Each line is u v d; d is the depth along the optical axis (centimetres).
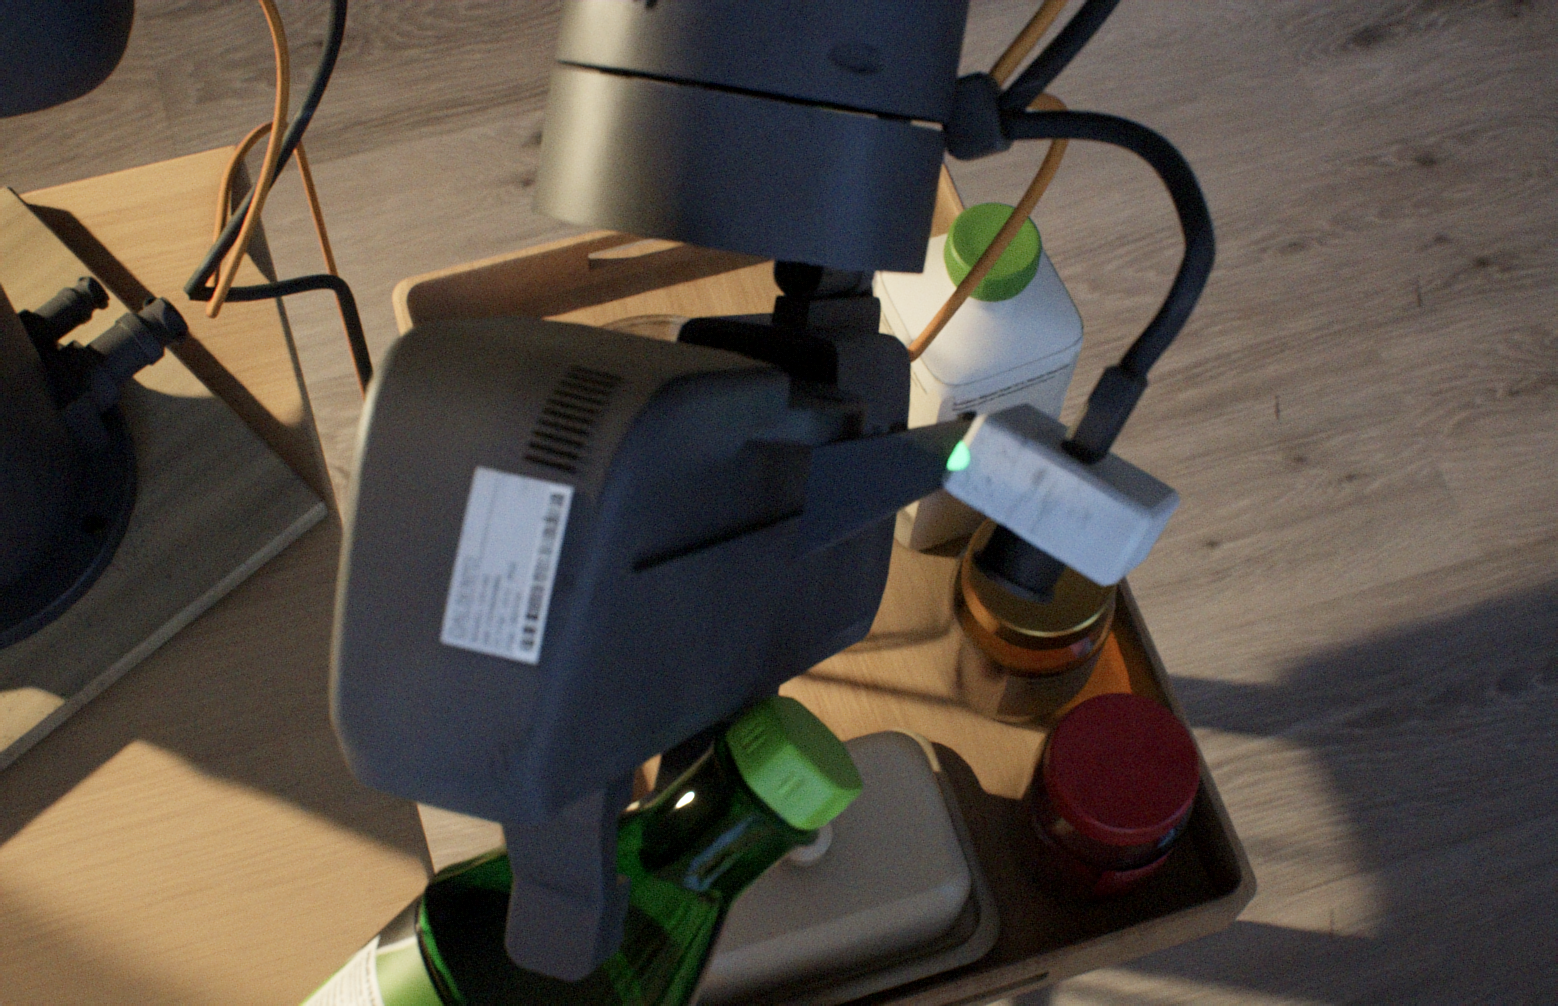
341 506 156.5
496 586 32.9
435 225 167.4
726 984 91.0
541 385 33.6
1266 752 150.5
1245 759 150.2
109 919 67.1
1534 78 177.3
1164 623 154.5
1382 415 162.7
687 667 38.7
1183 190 38.7
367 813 68.9
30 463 66.9
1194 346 164.9
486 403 33.5
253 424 75.0
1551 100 176.4
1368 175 172.5
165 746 69.7
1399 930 145.1
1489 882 146.8
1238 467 160.4
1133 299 166.5
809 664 46.5
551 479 32.8
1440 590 156.4
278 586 72.3
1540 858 147.7
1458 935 145.1
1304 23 179.0
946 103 40.0
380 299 164.3
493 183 169.3
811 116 37.6
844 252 38.4
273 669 71.0
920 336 55.4
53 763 69.3
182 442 73.5
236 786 69.1
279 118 69.3
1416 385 164.0
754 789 41.6
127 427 72.8
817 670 102.8
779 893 91.5
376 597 33.6
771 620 43.0
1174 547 157.3
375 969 43.3
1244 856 95.6
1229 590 155.9
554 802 34.0
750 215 37.7
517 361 34.1
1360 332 165.9
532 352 34.3
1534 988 143.7
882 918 91.4
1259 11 179.4
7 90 48.2
